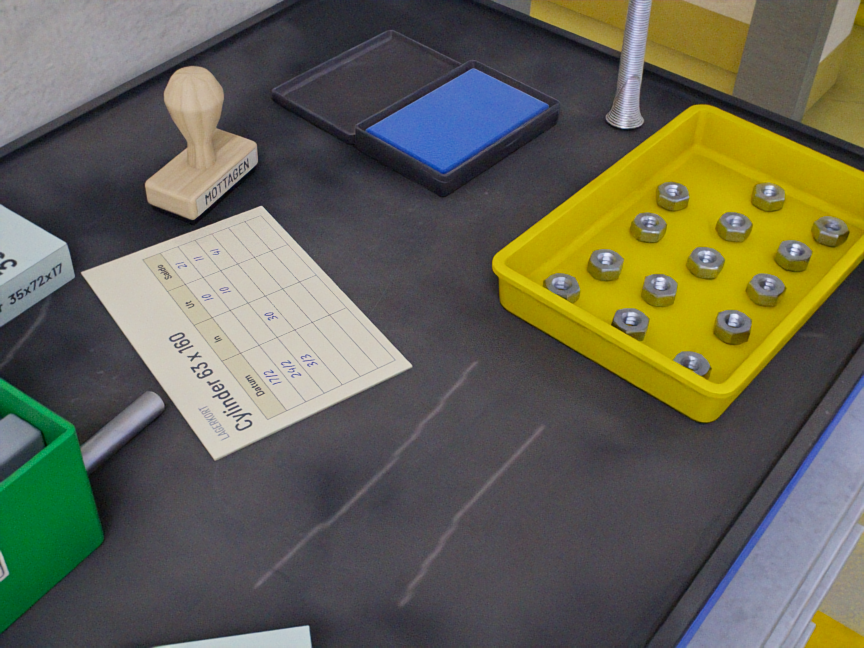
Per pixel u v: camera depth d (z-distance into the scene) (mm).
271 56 747
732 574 484
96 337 549
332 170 657
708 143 677
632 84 684
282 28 774
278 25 777
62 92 692
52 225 610
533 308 555
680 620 438
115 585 448
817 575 631
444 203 638
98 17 688
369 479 492
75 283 577
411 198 640
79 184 637
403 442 508
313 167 658
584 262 601
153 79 710
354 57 744
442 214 631
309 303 570
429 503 484
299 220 622
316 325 559
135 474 489
